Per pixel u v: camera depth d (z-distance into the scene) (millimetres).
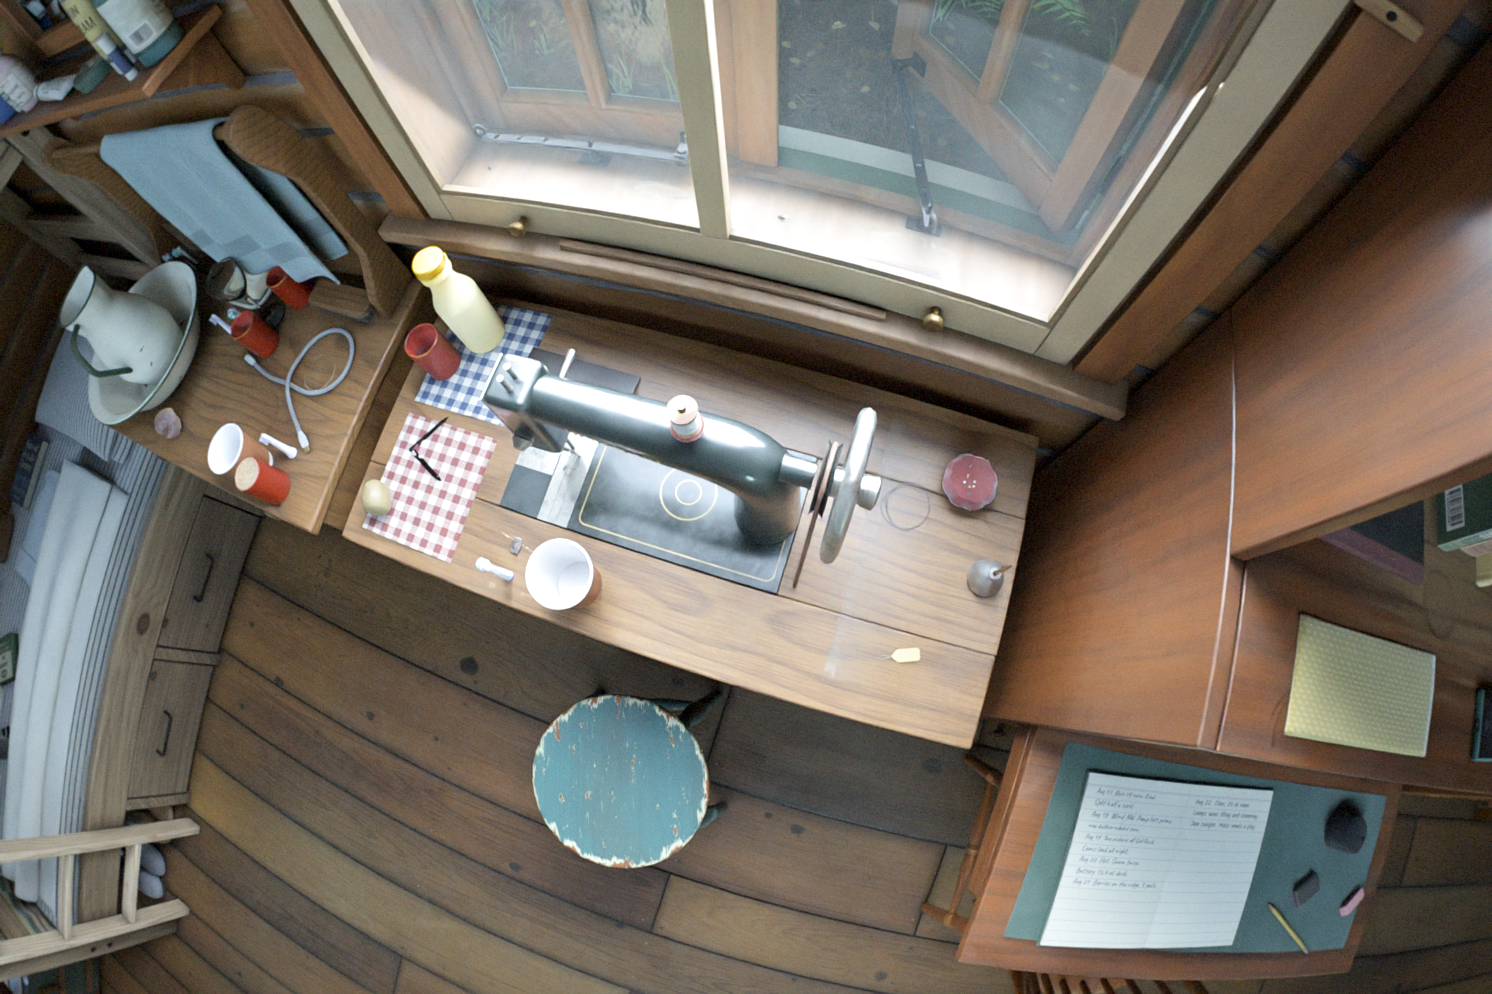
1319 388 332
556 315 901
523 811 1411
